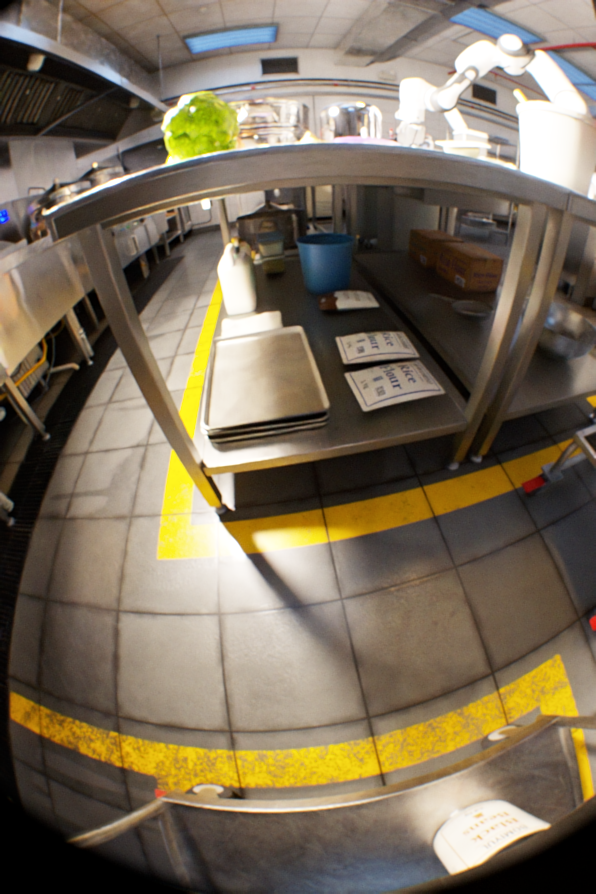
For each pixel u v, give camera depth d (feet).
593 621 1.233
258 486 2.831
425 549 2.248
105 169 5.260
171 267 9.385
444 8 3.150
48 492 2.713
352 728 1.237
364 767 0.982
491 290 4.410
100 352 5.160
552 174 1.214
